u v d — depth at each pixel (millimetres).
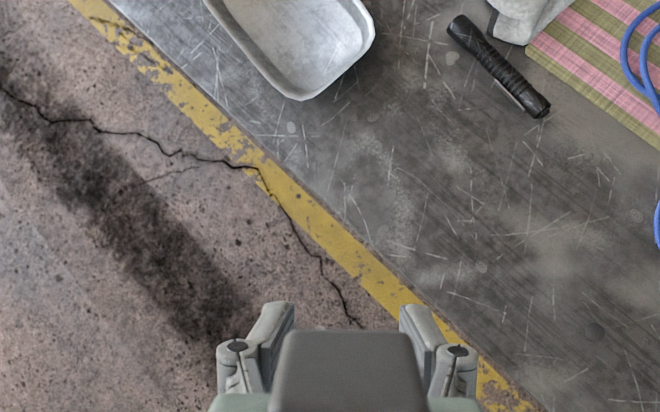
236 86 704
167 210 1697
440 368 191
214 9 684
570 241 579
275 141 679
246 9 700
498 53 605
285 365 121
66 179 1807
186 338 1621
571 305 570
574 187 585
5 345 1774
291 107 680
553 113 602
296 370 119
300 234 1579
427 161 629
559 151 594
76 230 1769
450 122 628
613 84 589
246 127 692
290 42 678
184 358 1613
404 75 650
